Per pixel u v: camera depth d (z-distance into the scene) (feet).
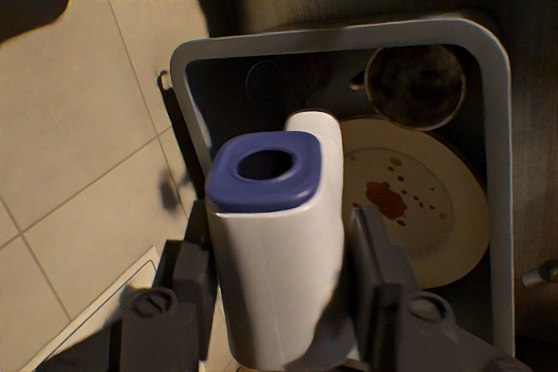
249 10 1.752
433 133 1.572
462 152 1.636
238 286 0.450
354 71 1.666
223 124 1.629
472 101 1.531
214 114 1.593
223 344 1.975
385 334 0.407
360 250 0.475
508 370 0.362
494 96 1.074
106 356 0.362
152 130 1.544
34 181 1.232
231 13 1.793
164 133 1.589
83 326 1.390
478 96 1.515
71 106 1.298
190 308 0.409
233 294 0.461
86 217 1.371
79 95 1.314
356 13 1.575
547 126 1.482
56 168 1.279
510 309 1.354
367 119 1.619
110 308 1.465
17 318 1.230
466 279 1.905
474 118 1.557
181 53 1.426
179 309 0.407
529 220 1.670
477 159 1.624
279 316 0.462
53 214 1.285
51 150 1.262
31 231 1.238
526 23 1.364
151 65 1.514
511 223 1.219
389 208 1.821
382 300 0.416
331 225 0.447
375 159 1.742
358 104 1.725
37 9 1.194
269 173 0.471
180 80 1.483
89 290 1.404
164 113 1.580
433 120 1.430
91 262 1.400
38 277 1.267
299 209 0.404
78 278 1.369
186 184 1.700
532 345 1.907
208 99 1.564
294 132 0.486
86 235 1.377
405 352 0.354
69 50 1.277
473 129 1.577
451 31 1.045
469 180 1.564
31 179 1.224
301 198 0.400
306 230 0.413
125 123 1.452
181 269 0.410
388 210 1.828
